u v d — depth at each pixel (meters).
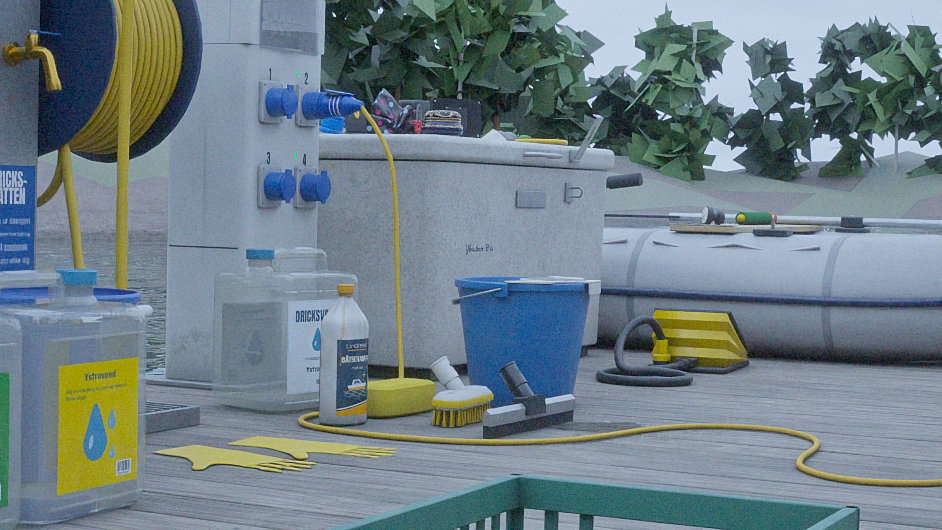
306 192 3.916
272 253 3.444
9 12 3.172
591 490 1.399
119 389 2.321
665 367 4.328
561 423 3.360
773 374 4.429
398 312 3.823
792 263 4.766
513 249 4.361
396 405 3.384
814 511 1.320
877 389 4.122
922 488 2.674
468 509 1.346
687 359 4.421
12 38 3.182
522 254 4.407
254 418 3.332
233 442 2.975
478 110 4.274
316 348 3.451
